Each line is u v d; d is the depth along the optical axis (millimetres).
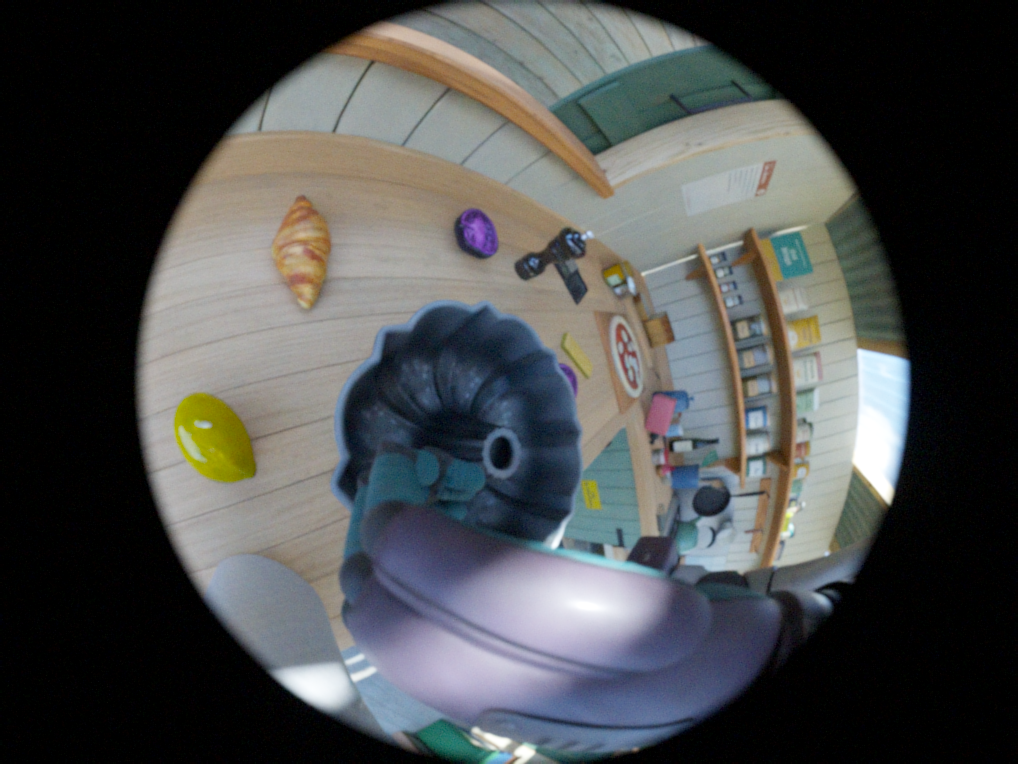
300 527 135
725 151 243
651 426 803
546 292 488
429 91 134
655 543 352
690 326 1055
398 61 70
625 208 502
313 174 164
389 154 200
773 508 822
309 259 153
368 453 196
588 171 319
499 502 286
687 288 1020
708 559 1095
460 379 292
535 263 398
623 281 806
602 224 577
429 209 301
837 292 464
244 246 115
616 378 644
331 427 182
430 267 292
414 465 73
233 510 90
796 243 511
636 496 814
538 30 229
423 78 112
